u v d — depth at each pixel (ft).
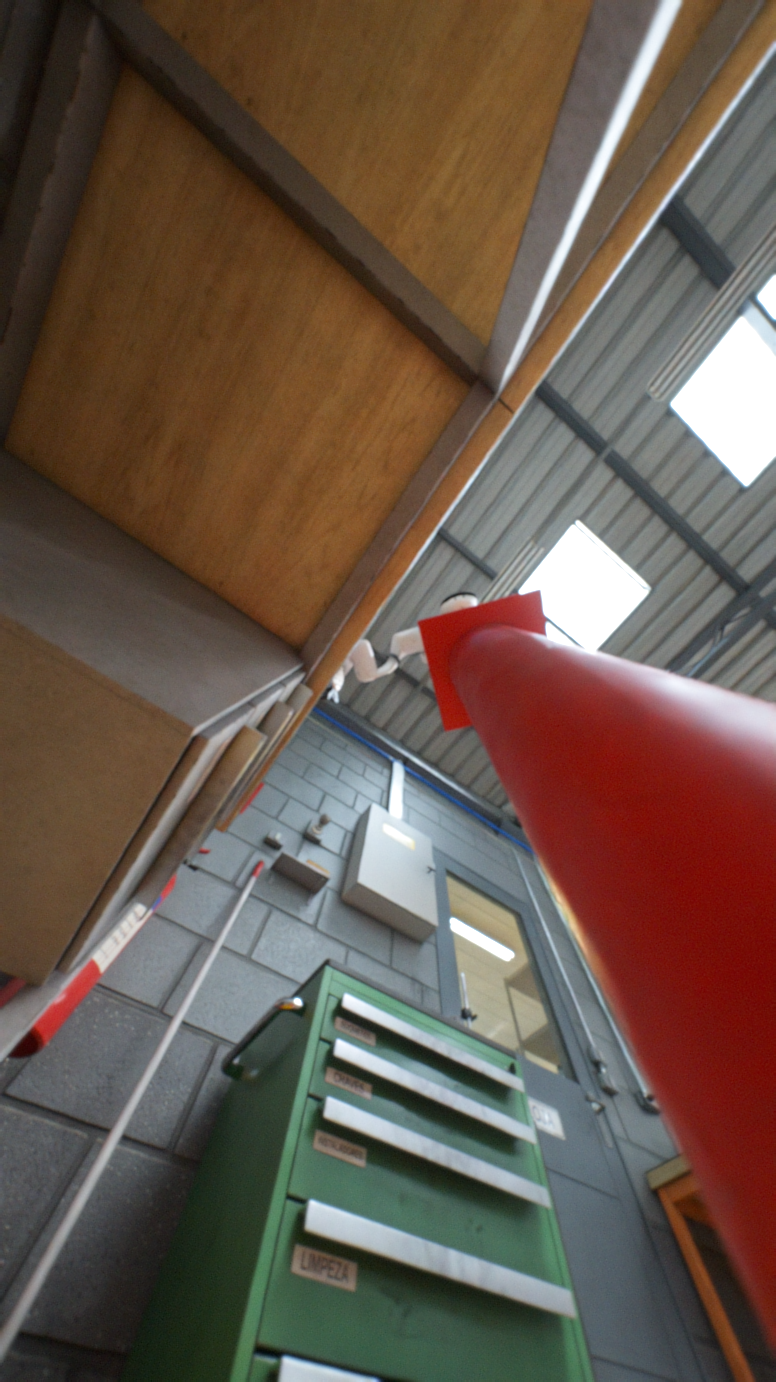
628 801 0.388
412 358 1.682
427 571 9.796
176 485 1.860
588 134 0.722
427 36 1.362
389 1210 1.776
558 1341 1.775
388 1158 1.933
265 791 5.794
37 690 0.965
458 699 1.901
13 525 1.269
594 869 0.393
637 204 1.508
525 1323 1.754
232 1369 1.231
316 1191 1.677
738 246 7.625
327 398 1.734
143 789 1.064
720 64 1.327
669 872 0.310
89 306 1.628
